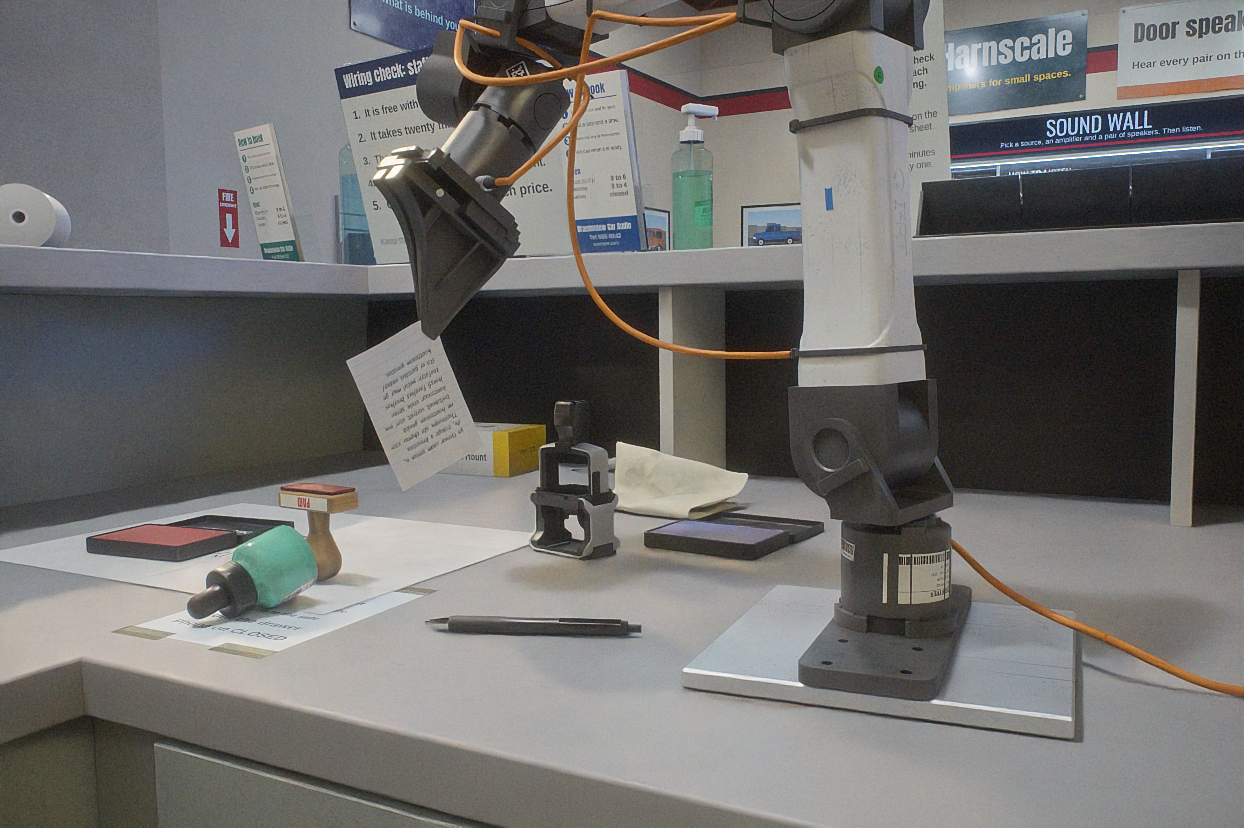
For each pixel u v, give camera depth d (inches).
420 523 41.15
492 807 19.39
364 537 38.58
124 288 43.36
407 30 219.13
